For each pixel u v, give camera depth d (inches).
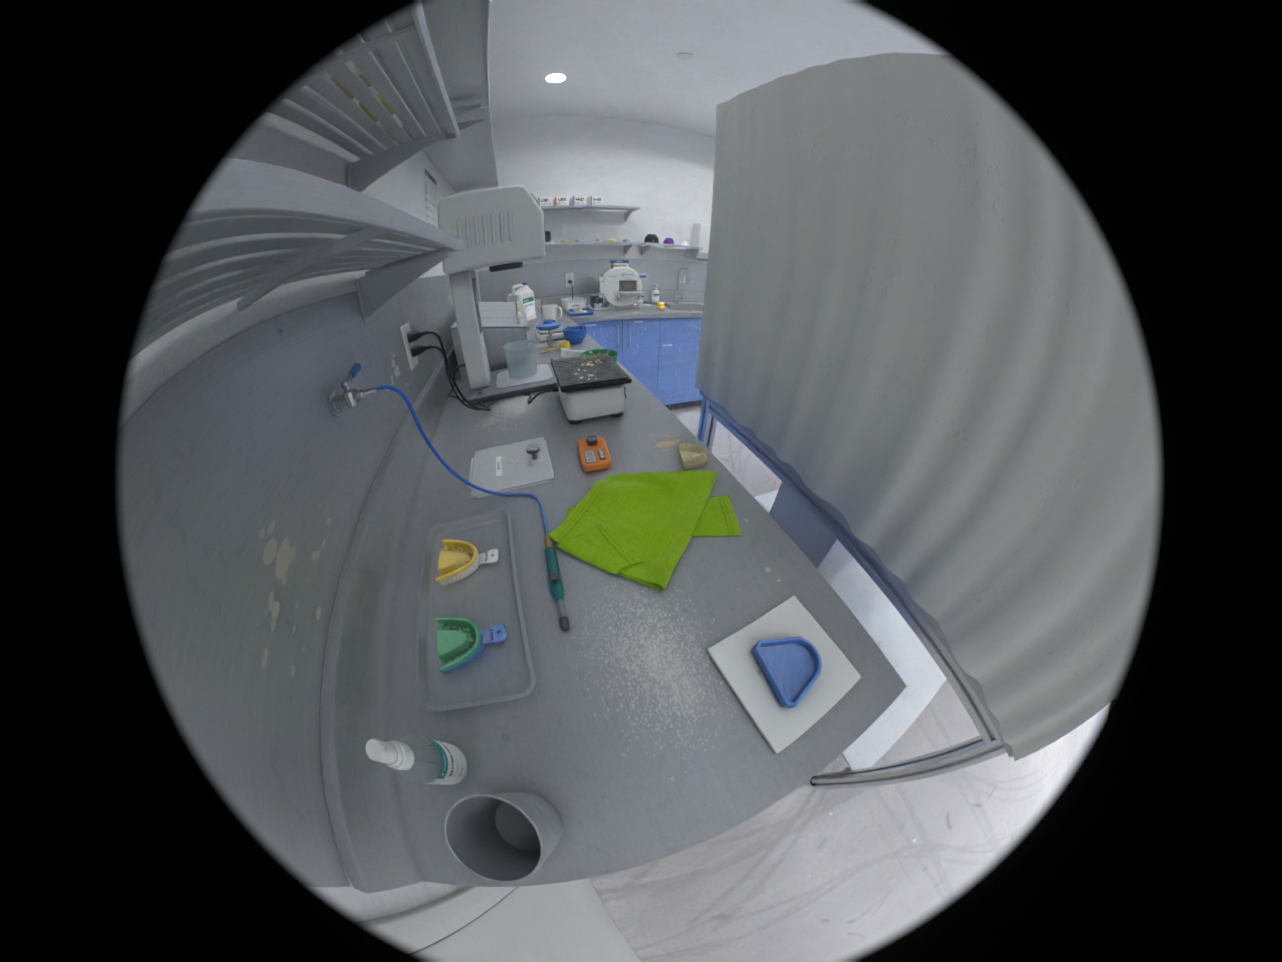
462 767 7.36
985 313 7.61
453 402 33.24
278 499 6.70
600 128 55.44
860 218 12.34
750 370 28.41
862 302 15.07
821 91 7.53
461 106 11.97
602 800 7.63
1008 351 7.00
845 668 11.15
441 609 13.53
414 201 20.63
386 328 18.41
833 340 18.68
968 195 4.81
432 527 17.02
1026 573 7.16
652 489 20.76
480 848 4.24
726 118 16.84
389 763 4.65
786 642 12.25
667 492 20.76
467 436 26.96
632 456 24.67
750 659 12.12
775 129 13.43
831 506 22.89
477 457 23.89
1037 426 6.27
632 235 83.77
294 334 7.47
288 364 7.35
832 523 23.69
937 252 8.82
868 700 9.85
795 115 11.07
